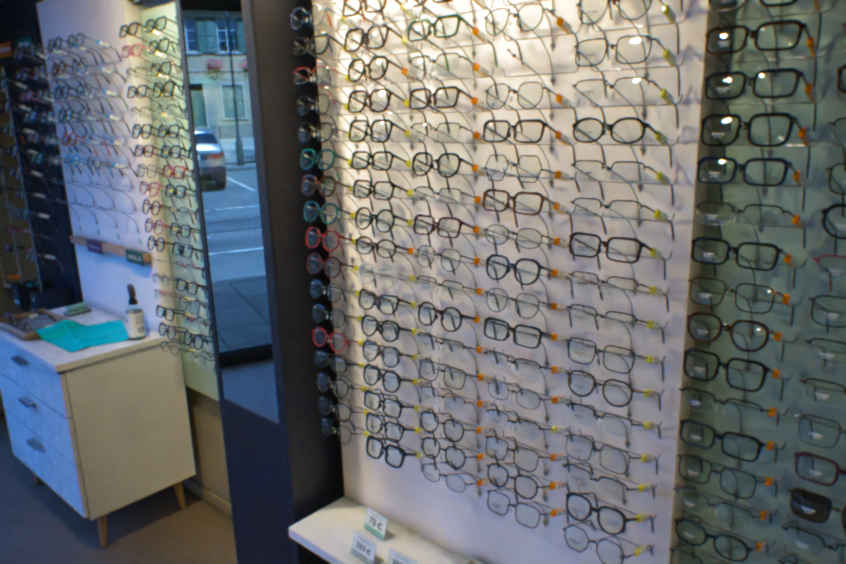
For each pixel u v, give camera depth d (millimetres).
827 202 1079
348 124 1710
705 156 1174
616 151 1243
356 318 1844
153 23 2089
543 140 1341
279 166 1754
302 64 1761
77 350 2503
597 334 1348
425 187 1405
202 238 2002
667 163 1184
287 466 1940
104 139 2669
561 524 1508
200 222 1991
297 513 1975
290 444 1918
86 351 2498
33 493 3022
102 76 2570
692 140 1147
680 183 1176
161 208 2380
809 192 1093
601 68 1230
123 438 2588
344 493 2109
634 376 1311
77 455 2469
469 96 1312
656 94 1172
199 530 2714
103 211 2812
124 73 2448
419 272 1647
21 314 2913
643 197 1226
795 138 1091
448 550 1783
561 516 1503
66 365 2386
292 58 1735
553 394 1450
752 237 1166
